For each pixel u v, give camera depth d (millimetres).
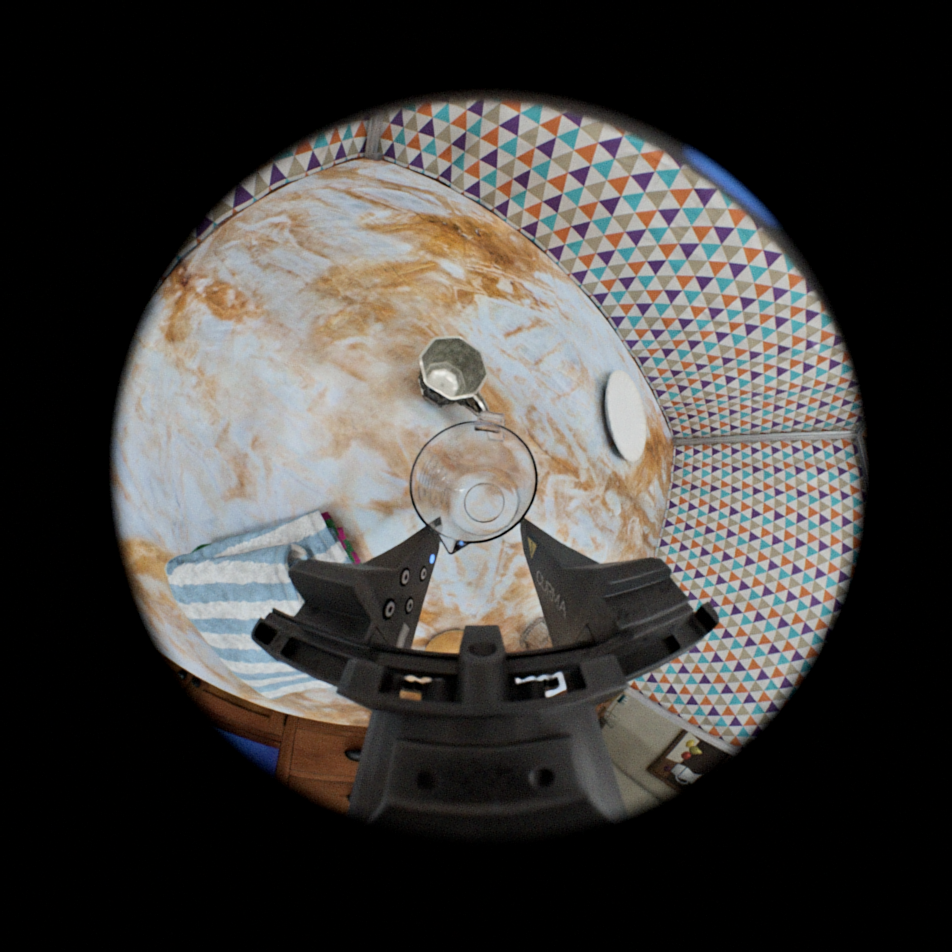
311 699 108
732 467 417
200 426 80
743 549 306
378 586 51
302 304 126
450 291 207
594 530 345
